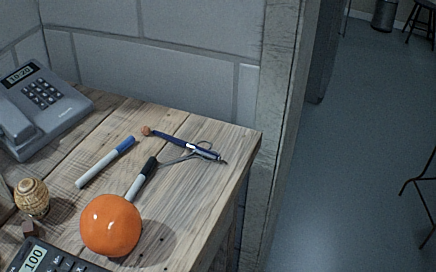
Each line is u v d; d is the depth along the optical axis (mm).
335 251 1430
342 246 1449
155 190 516
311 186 1726
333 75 2590
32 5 715
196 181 533
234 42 607
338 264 1379
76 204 489
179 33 639
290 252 1432
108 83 793
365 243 1456
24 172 532
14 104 600
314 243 1465
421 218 1549
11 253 411
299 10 519
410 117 2203
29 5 705
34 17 734
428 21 3188
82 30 728
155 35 662
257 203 824
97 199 410
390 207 1613
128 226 398
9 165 543
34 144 560
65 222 462
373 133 2061
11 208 461
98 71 782
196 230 464
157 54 689
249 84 647
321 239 1481
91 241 386
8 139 548
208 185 527
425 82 2592
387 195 1674
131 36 685
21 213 467
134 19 657
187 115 662
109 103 688
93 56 760
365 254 1411
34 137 556
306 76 780
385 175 1784
